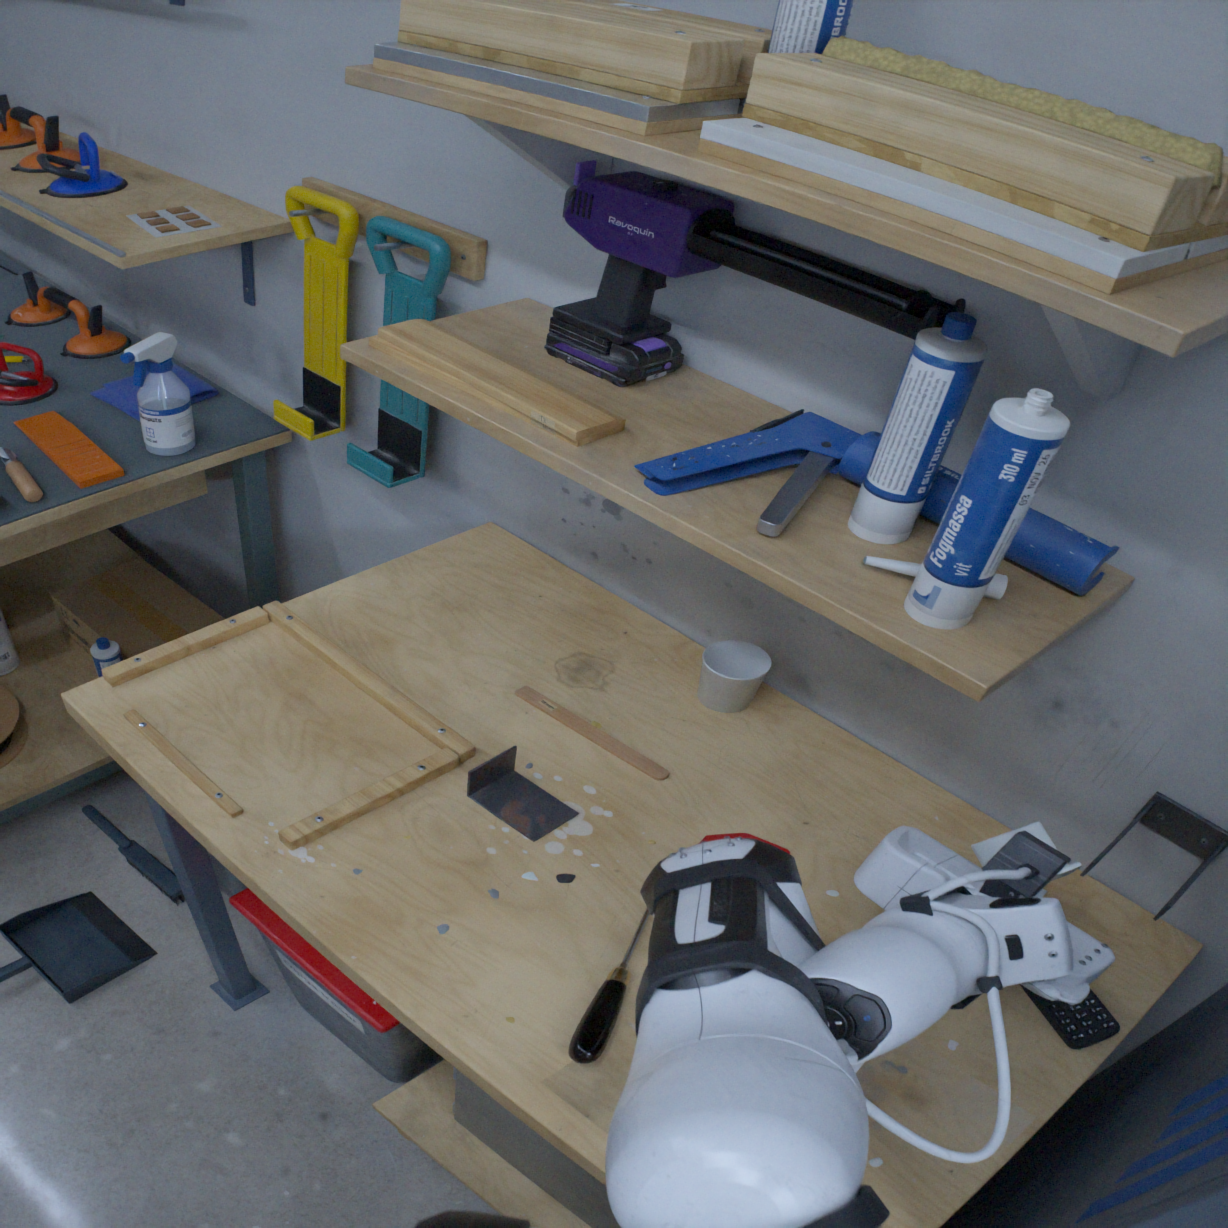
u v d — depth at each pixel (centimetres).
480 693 128.2
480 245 125.2
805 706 132.6
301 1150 161.4
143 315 195.7
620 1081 92.1
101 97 166.7
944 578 82.0
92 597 213.2
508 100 81.8
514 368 106.9
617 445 101.7
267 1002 182.4
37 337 194.8
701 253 96.3
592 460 99.2
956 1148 88.9
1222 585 89.0
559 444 100.8
